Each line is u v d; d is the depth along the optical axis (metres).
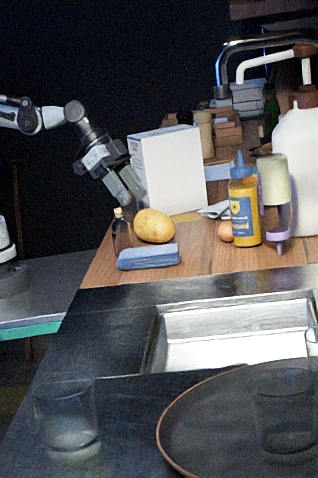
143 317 1.524
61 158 4.117
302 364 1.218
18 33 3.906
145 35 3.871
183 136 2.109
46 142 4.092
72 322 1.551
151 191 2.122
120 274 1.775
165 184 2.130
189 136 2.115
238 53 3.872
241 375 1.212
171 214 2.161
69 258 2.278
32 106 1.895
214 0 3.792
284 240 1.835
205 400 1.176
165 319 1.570
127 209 2.294
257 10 2.053
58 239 4.278
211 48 3.872
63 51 3.923
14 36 3.913
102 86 3.972
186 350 1.546
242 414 1.126
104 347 1.420
